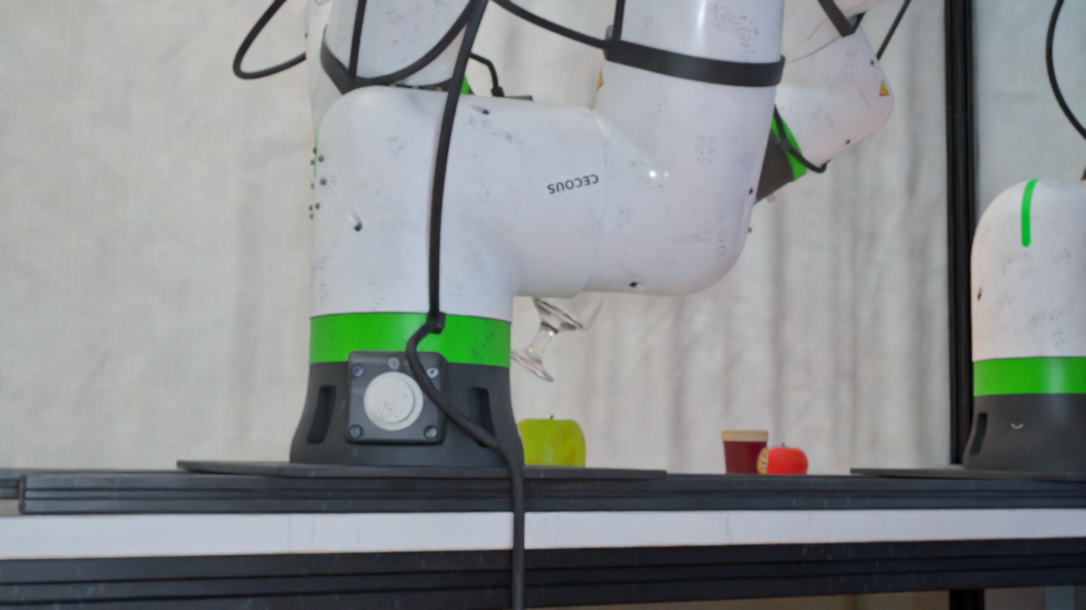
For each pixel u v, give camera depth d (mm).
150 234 1528
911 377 2012
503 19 1753
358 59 970
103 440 1494
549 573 846
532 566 832
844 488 949
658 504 879
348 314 866
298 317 1608
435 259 810
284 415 1595
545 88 1777
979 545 1000
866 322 2004
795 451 1648
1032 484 1032
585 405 1761
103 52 1513
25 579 699
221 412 1539
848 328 1977
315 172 911
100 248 1499
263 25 963
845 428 1957
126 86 1534
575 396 1750
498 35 1746
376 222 864
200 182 1560
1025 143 1997
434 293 831
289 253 1611
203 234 1555
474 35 729
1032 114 1990
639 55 901
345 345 865
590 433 1766
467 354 868
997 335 1171
